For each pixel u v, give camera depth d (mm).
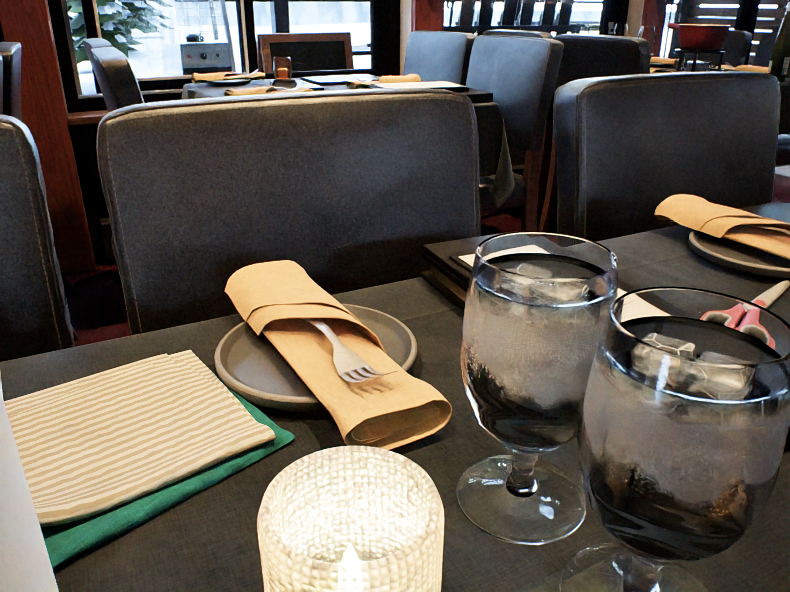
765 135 1084
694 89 994
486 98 2028
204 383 500
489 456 434
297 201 747
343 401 433
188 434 441
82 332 2220
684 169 1009
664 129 974
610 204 960
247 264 740
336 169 759
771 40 3118
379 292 682
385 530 301
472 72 2461
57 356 556
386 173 785
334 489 293
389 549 305
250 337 564
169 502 384
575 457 432
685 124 991
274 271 618
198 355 558
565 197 963
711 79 1010
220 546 360
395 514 294
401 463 278
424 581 240
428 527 240
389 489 290
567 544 362
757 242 743
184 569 345
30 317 685
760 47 3170
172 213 696
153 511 377
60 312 700
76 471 405
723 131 1032
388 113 776
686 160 1007
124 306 2414
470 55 2553
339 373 469
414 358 519
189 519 379
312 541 298
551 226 3297
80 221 2643
